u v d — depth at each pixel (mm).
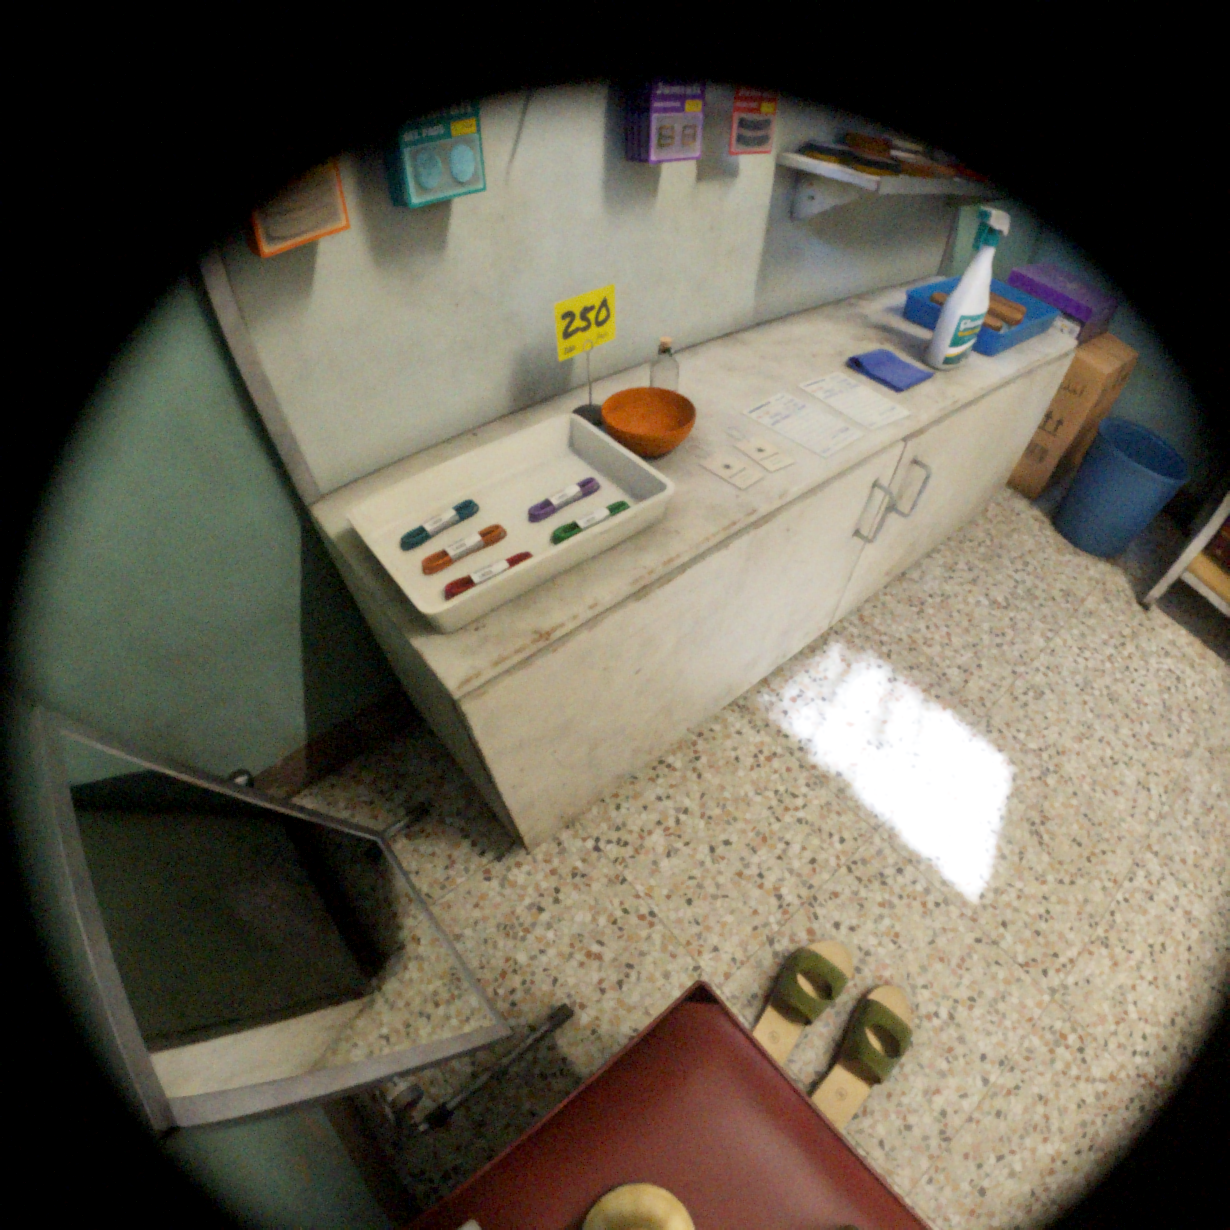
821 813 1021
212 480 582
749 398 808
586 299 637
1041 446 1451
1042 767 1080
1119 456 1216
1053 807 1033
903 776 1064
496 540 616
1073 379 1282
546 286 668
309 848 692
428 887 933
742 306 900
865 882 954
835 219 880
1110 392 1349
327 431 618
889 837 998
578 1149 397
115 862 397
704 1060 434
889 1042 806
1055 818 1021
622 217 660
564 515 646
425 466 702
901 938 904
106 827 413
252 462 600
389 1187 663
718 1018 474
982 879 958
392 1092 768
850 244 947
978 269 765
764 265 864
